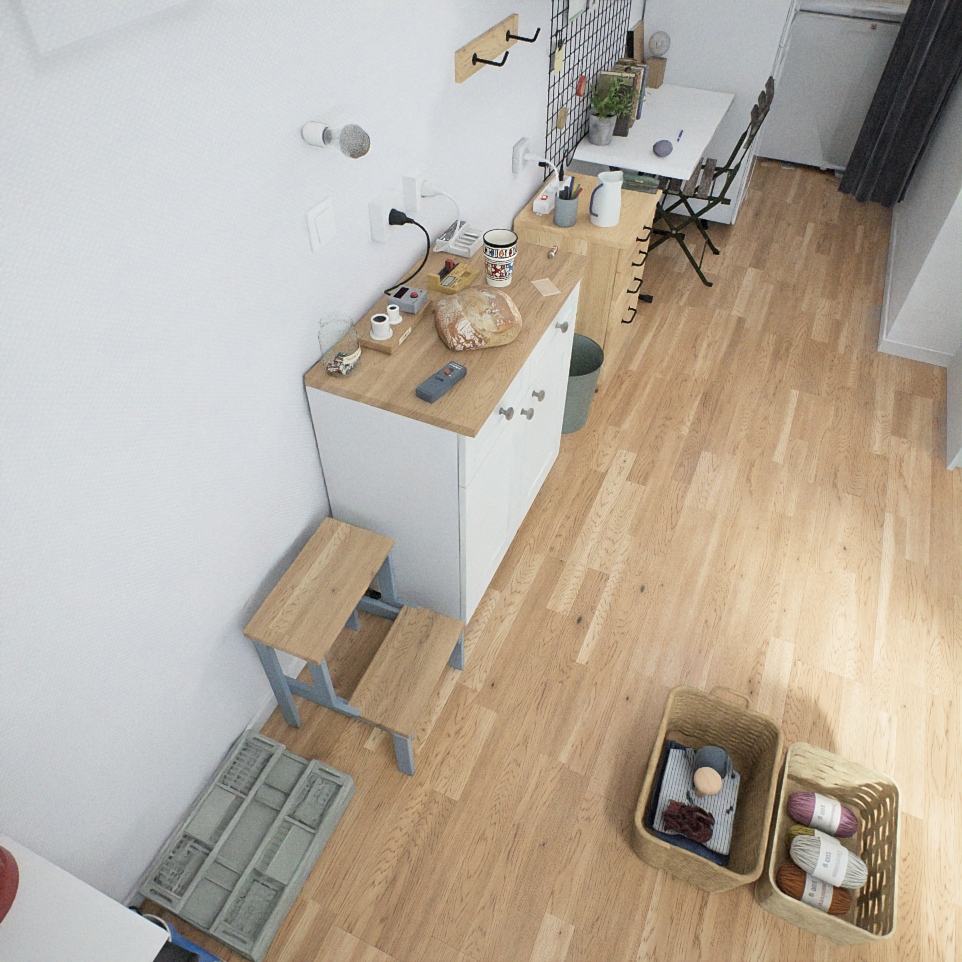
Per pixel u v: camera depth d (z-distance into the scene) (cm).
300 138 133.1
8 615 105.5
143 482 122.8
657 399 283.8
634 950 156.5
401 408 149.7
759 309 328.1
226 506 147.0
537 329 168.8
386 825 173.6
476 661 204.1
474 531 176.2
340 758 184.7
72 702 123.3
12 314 91.8
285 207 135.2
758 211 393.9
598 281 249.9
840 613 216.4
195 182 113.1
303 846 162.5
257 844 165.1
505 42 197.1
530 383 182.2
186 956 119.9
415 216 183.8
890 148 349.0
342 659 204.1
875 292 338.9
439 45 168.8
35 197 89.9
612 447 264.8
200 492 137.9
